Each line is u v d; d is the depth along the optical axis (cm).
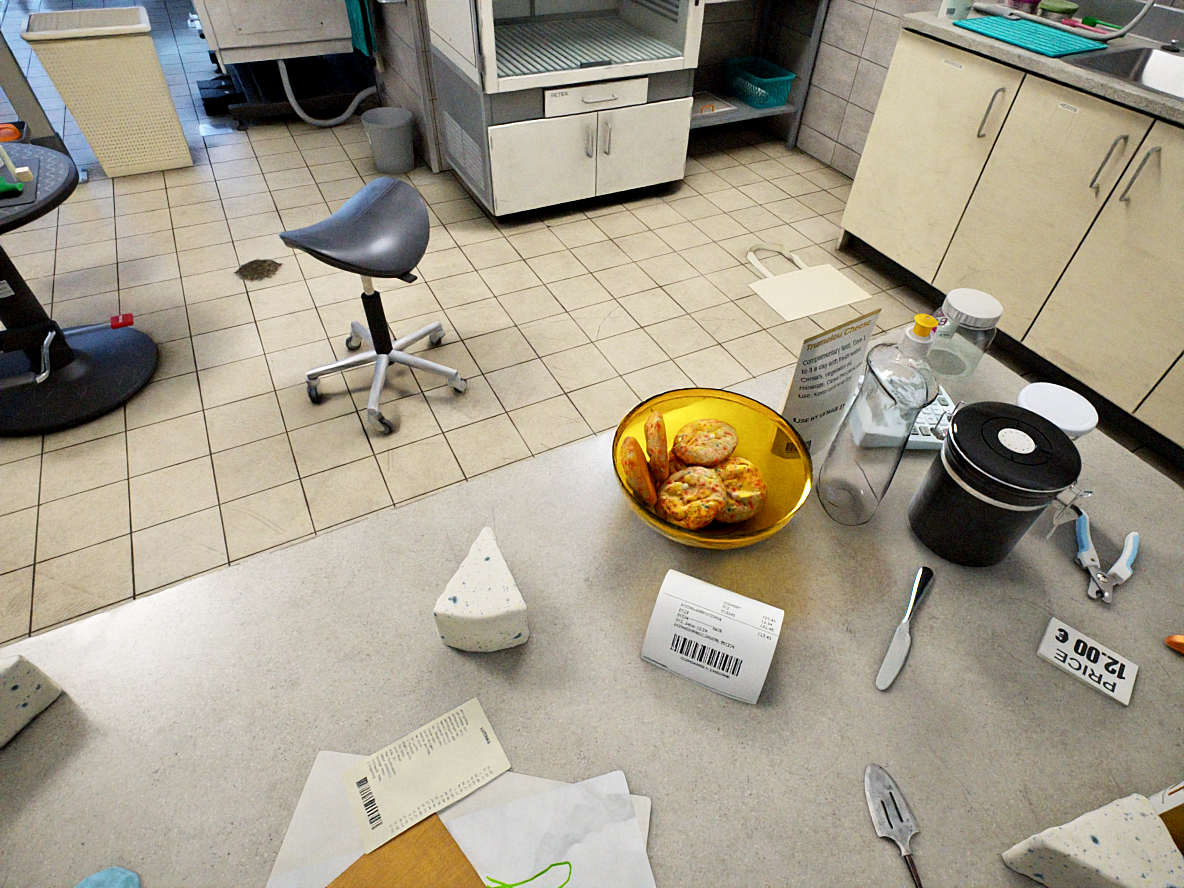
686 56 274.8
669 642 64.1
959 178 227.4
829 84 336.1
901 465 87.3
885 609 71.8
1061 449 68.8
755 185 331.7
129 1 511.8
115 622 66.4
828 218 310.0
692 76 284.8
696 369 225.7
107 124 290.5
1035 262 213.6
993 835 56.6
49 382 198.1
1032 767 60.7
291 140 342.9
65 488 176.9
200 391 206.1
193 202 291.2
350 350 223.9
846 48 320.6
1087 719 64.2
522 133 262.2
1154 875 49.2
